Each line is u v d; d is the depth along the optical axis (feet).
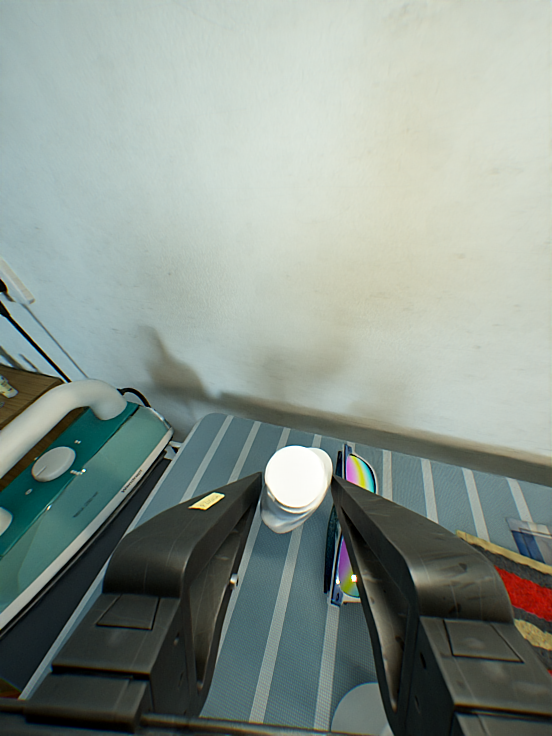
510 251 0.624
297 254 0.781
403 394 1.038
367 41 0.478
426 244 0.664
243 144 0.637
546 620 0.673
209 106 0.607
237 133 0.625
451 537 0.220
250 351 1.134
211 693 0.629
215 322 1.077
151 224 0.858
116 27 0.565
